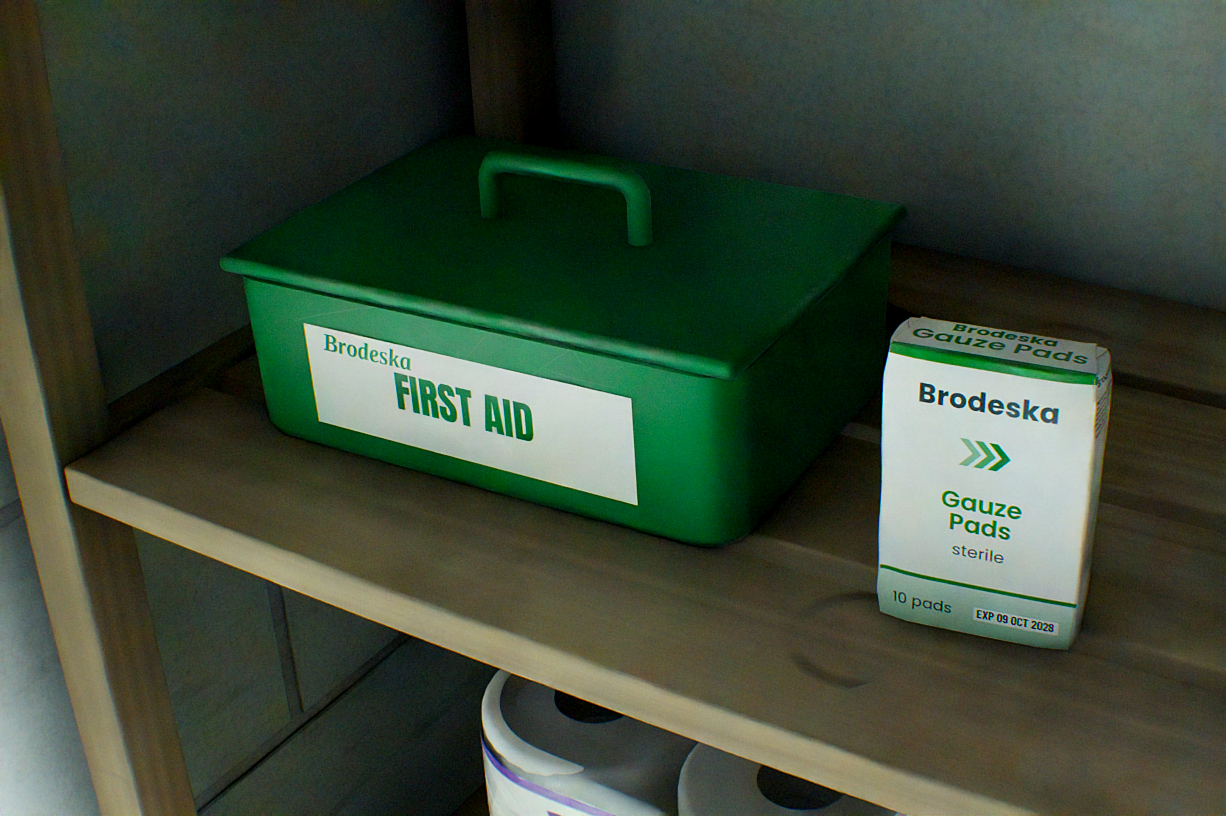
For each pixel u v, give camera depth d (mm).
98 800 857
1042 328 791
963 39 826
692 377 603
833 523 653
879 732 543
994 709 550
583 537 652
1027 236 852
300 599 965
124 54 765
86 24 742
